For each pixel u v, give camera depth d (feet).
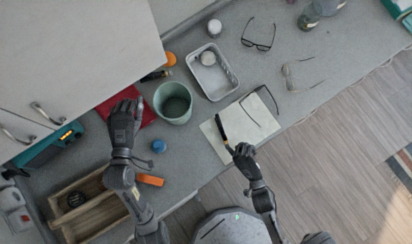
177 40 4.901
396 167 7.493
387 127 7.686
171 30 4.715
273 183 7.444
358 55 4.843
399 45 4.871
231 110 4.687
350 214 7.311
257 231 6.433
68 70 2.196
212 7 4.798
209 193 7.404
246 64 4.824
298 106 4.698
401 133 7.658
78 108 2.752
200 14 4.766
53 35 1.824
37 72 2.021
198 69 4.805
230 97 4.728
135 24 2.194
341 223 7.275
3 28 1.583
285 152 7.580
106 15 1.943
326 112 7.760
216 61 4.828
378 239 7.208
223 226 6.452
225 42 4.892
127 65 2.608
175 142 4.603
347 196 7.386
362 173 7.483
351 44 4.877
